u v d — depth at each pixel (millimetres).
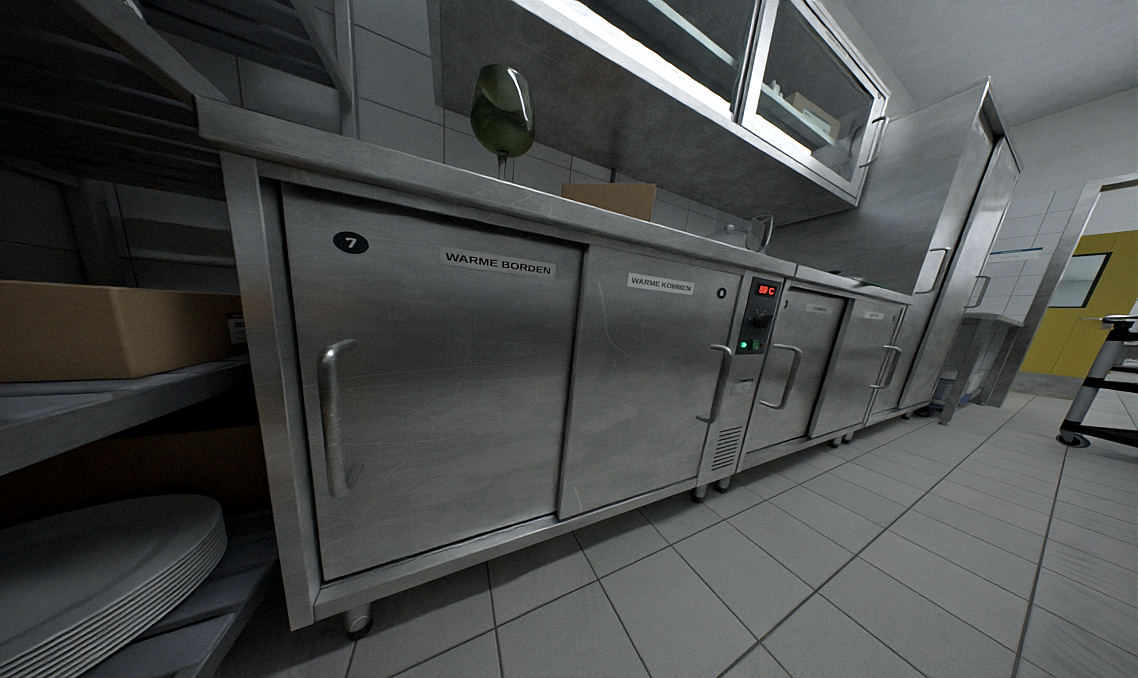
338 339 299
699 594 504
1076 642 462
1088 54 1491
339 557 352
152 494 387
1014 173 1291
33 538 307
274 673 363
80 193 488
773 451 812
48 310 189
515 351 395
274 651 385
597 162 936
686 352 530
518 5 471
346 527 347
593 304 410
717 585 523
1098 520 792
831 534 672
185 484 400
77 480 352
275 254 253
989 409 1997
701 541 626
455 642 409
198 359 268
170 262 582
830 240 1248
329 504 332
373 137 679
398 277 311
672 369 523
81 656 232
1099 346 2393
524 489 459
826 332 833
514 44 540
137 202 545
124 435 369
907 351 1250
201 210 584
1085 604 531
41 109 298
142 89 259
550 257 386
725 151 834
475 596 476
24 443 146
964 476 998
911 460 1100
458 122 750
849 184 1087
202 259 600
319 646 394
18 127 336
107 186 526
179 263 588
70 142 364
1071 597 544
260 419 265
